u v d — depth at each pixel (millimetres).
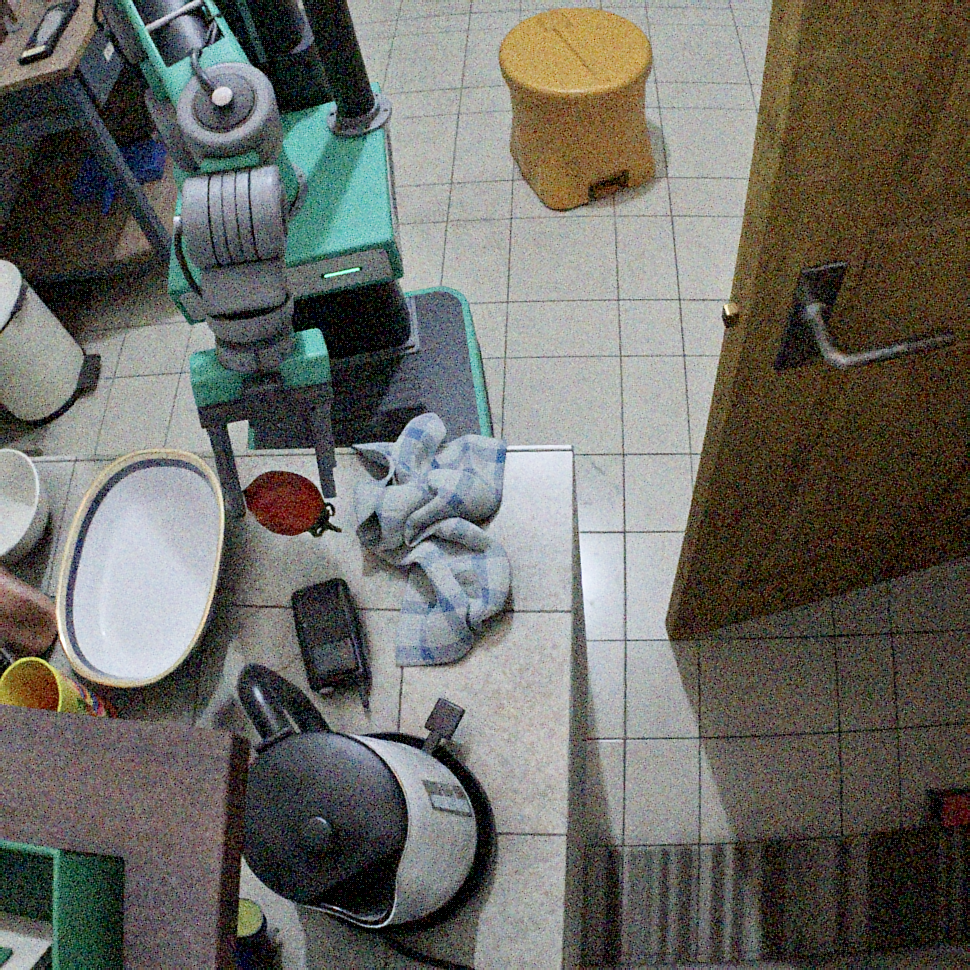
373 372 1734
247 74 583
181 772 311
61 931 246
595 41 1886
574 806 960
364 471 925
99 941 268
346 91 1057
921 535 1469
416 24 2585
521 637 837
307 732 590
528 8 2564
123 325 2196
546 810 769
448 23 2568
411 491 839
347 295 1562
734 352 809
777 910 1478
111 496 905
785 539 1323
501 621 846
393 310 1634
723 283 2042
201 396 676
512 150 2239
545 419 1942
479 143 2312
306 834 536
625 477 1867
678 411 1916
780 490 1156
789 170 578
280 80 1102
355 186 1072
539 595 852
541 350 2014
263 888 761
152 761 314
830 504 1228
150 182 2099
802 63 486
